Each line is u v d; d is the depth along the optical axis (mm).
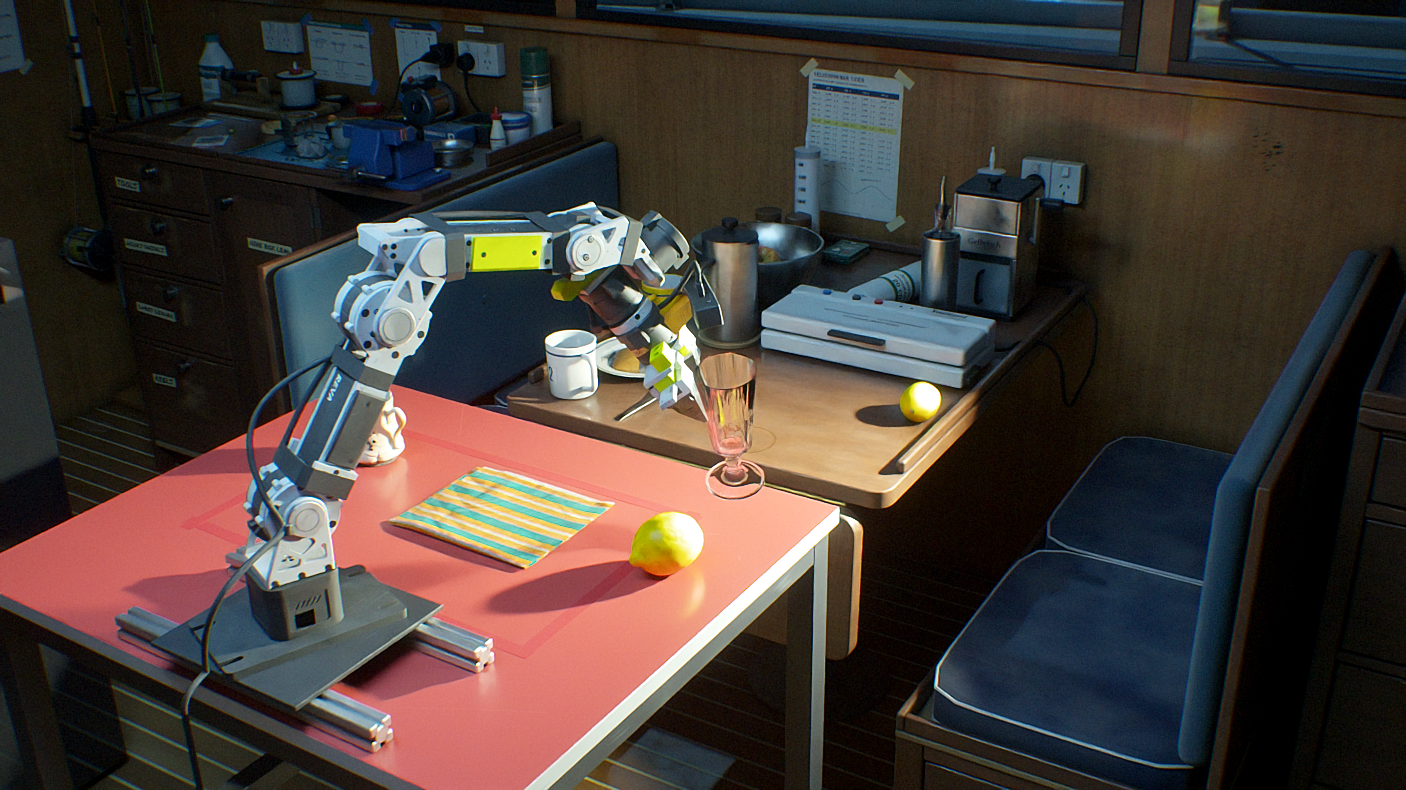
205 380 3479
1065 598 2304
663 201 3259
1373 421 1796
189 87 3942
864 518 3291
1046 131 2738
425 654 1619
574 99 3283
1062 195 2734
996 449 3047
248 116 3511
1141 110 2630
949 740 2074
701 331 2550
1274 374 2681
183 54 3906
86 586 1761
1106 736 1982
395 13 3446
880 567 3233
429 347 2826
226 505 1946
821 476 2061
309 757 1522
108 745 2582
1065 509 2570
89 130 3777
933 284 2457
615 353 2474
